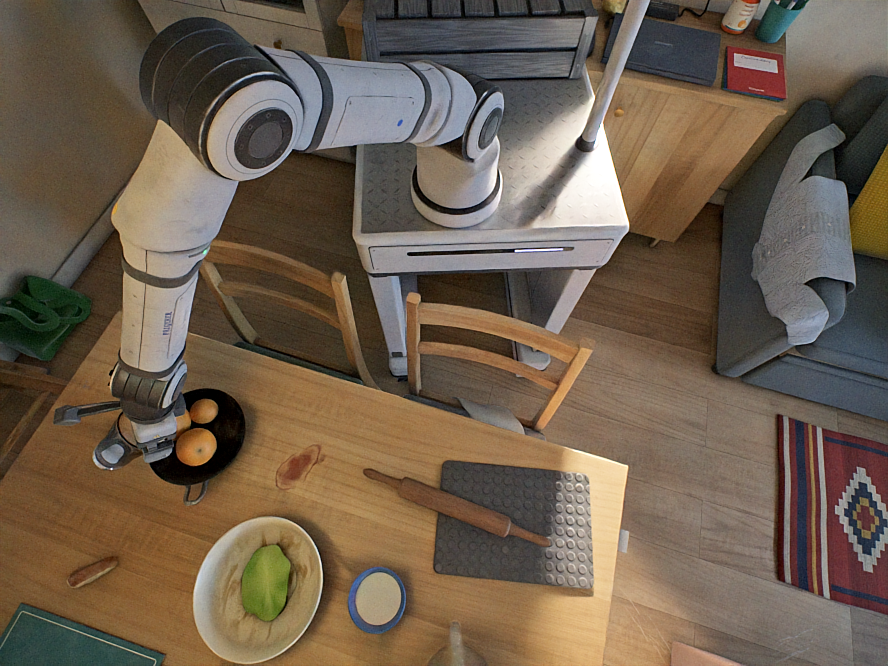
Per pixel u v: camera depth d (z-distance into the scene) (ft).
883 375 4.654
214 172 1.334
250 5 5.286
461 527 2.859
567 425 5.613
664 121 4.773
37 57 5.271
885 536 5.081
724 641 4.668
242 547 2.730
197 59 1.185
